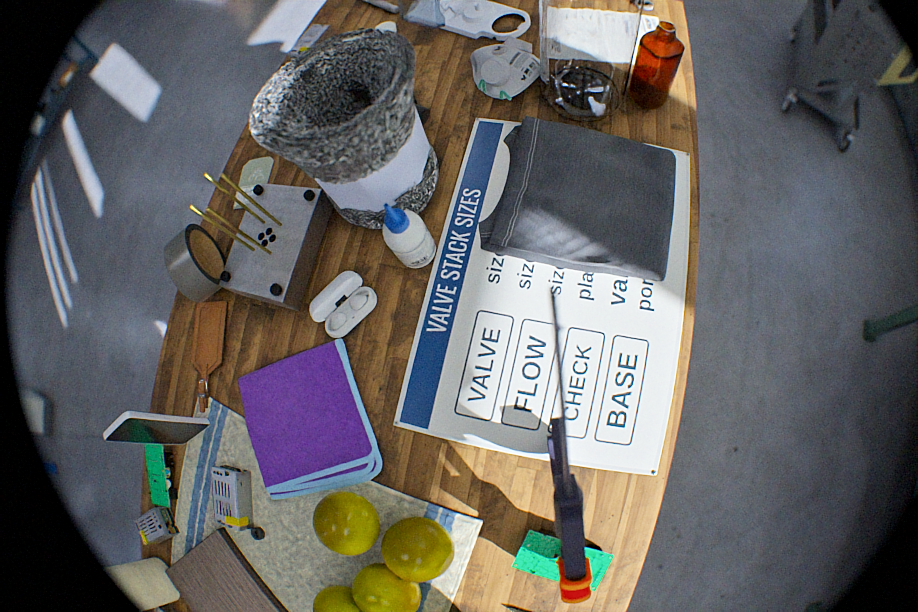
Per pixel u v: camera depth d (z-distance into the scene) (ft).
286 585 1.367
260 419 1.588
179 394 1.695
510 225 1.734
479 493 1.466
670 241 1.675
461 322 1.664
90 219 5.966
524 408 1.542
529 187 1.789
